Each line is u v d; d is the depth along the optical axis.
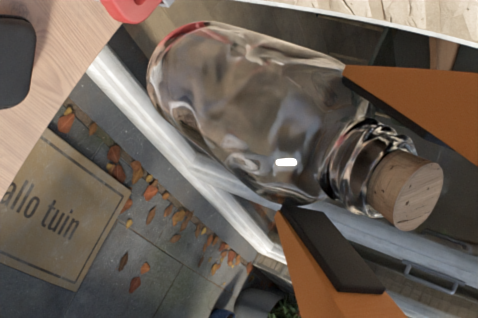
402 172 0.085
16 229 1.369
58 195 1.487
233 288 2.867
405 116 0.085
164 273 2.185
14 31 0.318
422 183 0.086
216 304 2.742
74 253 1.623
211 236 2.440
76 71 0.421
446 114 0.072
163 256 2.138
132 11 0.378
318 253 0.100
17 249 1.391
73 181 1.528
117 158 1.697
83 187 1.575
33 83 0.384
